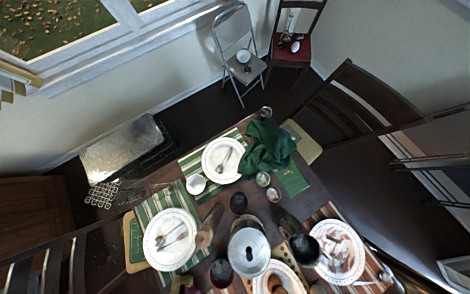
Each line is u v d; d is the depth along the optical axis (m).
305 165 0.619
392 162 1.271
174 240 0.536
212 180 0.589
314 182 0.597
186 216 0.543
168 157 1.415
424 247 1.138
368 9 0.990
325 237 0.534
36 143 1.112
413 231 1.171
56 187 1.294
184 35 1.011
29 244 0.987
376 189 1.271
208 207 0.583
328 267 0.502
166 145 1.215
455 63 0.795
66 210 1.268
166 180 0.619
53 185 1.276
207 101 1.583
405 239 1.157
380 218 1.205
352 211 1.227
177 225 0.536
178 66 1.217
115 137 1.123
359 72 0.516
